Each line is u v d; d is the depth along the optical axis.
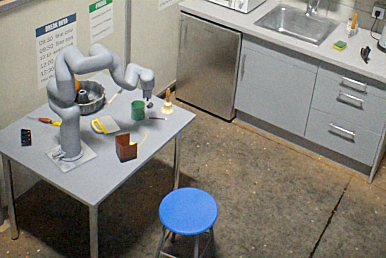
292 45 3.563
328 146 3.756
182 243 3.039
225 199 3.392
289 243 3.131
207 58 3.983
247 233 3.161
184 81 4.188
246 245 3.080
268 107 3.905
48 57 2.942
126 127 2.822
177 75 4.203
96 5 3.178
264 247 3.082
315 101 3.677
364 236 3.249
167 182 3.468
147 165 3.592
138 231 3.079
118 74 2.478
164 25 3.965
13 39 2.672
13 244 2.898
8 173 2.711
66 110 2.404
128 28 3.530
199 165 3.653
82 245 2.946
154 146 2.710
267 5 4.119
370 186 3.666
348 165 3.807
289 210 3.371
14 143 2.605
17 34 2.686
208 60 3.985
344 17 3.986
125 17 3.476
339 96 3.565
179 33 4.037
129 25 3.530
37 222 3.052
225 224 3.204
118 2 3.366
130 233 3.059
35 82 2.910
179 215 2.649
